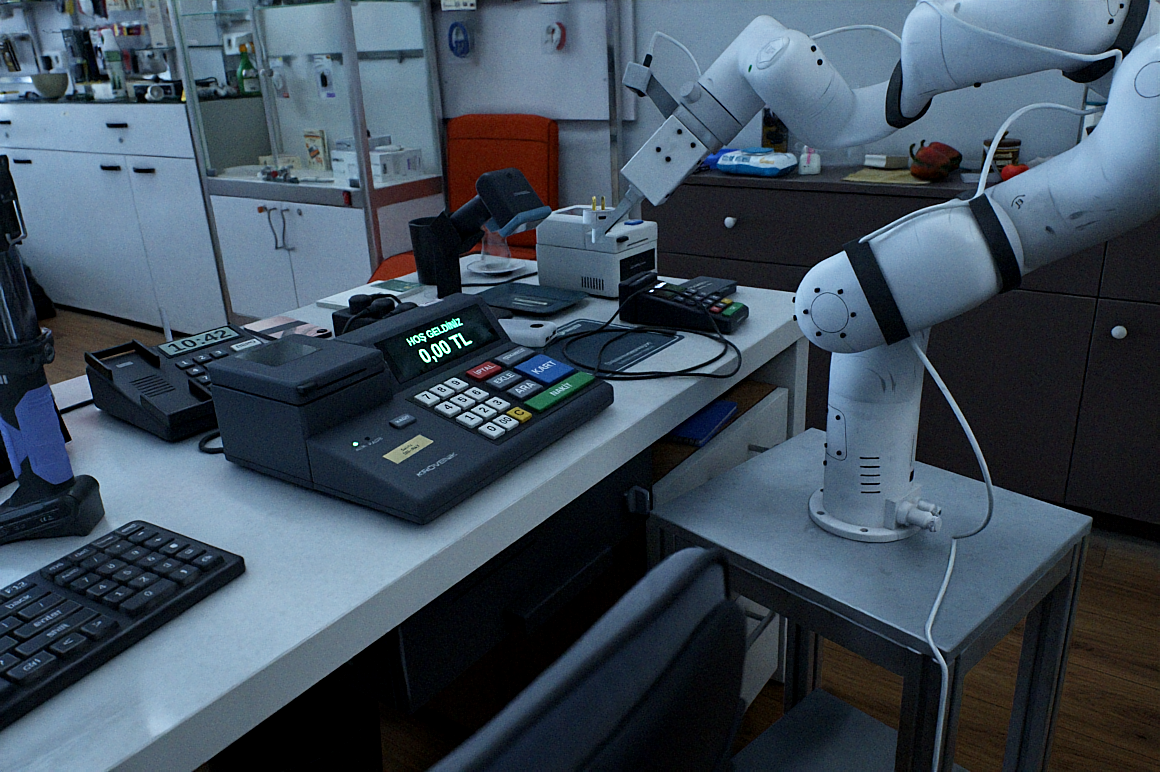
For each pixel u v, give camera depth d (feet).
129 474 3.024
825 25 7.785
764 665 5.186
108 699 1.960
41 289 14.026
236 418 2.916
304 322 4.545
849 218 7.138
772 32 3.099
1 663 1.984
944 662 2.580
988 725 5.089
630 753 0.933
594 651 0.999
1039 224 2.520
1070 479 6.809
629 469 3.331
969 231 2.444
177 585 2.270
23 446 2.538
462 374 3.238
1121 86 2.282
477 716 4.948
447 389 3.097
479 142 9.975
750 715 5.246
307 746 4.675
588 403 3.211
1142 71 2.226
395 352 3.134
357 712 4.566
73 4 14.126
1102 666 5.510
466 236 4.215
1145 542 6.783
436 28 10.150
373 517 2.672
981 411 7.029
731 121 3.280
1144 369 6.284
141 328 13.386
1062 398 6.656
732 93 3.233
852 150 7.995
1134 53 2.275
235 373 2.842
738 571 3.160
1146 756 4.826
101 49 13.584
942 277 2.495
